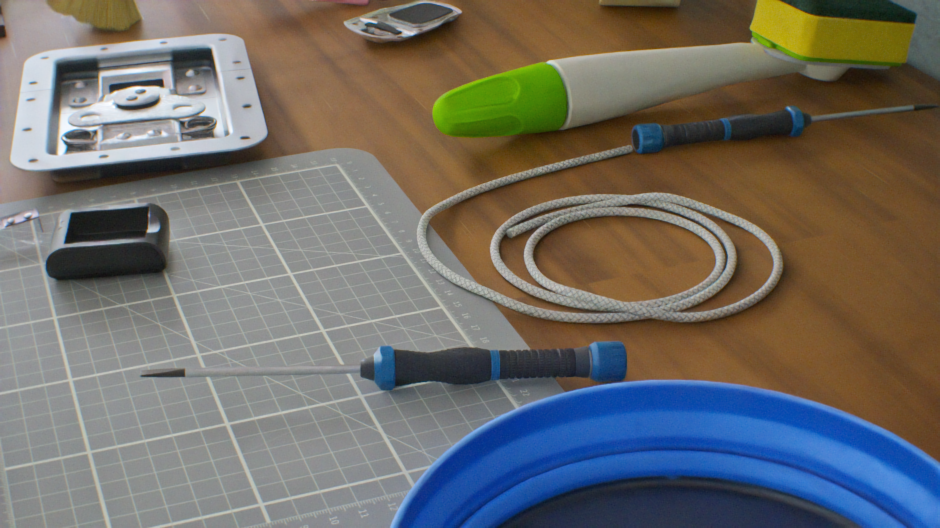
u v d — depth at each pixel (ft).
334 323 1.875
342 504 1.538
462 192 2.212
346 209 2.170
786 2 2.548
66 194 2.233
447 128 2.346
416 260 2.024
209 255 2.045
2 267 2.022
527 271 2.015
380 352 1.714
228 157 2.334
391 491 1.558
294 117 2.521
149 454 1.620
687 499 1.529
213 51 2.674
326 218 2.144
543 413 1.521
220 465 1.602
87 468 1.596
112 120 2.411
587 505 1.524
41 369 1.781
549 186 2.258
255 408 1.702
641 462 1.550
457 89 2.357
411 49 2.820
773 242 2.055
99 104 2.477
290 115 2.529
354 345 1.826
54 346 1.830
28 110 2.428
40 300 1.936
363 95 2.608
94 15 2.914
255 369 1.710
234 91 2.482
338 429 1.663
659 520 1.494
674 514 1.503
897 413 1.690
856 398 1.721
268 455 1.618
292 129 2.474
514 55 2.783
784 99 2.574
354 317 1.887
